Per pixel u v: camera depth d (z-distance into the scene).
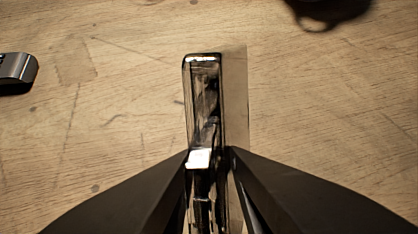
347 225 0.050
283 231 0.059
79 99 0.353
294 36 0.405
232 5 0.451
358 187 0.277
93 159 0.305
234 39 0.406
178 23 0.430
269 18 0.430
